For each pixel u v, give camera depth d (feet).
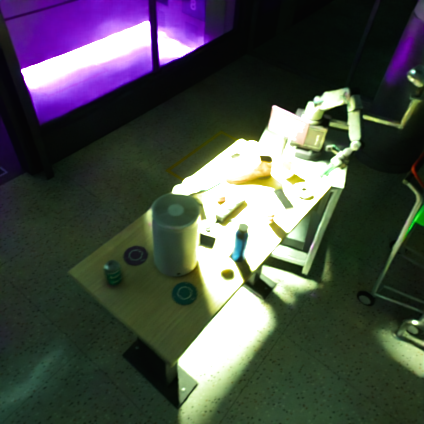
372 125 11.989
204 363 8.099
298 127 6.864
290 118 6.872
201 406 7.571
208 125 13.737
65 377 7.819
